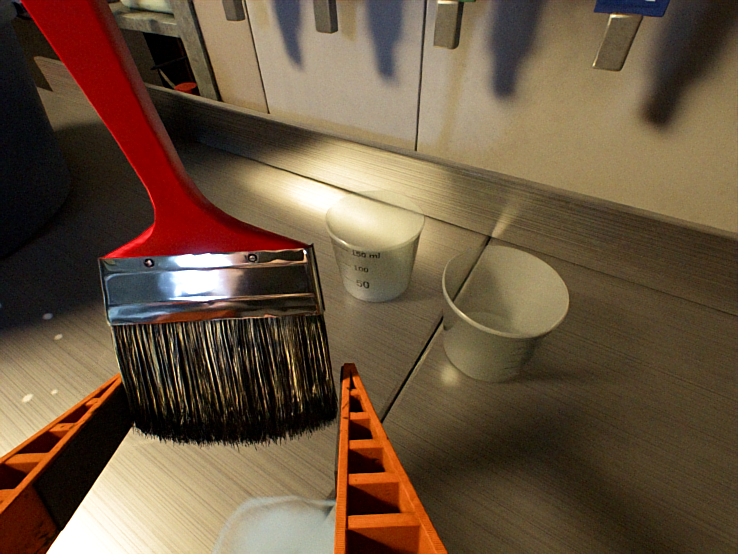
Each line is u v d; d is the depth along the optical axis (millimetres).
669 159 294
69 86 585
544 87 309
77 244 346
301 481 199
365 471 105
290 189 408
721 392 231
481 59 321
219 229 105
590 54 280
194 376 124
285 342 121
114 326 119
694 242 256
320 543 179
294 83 442
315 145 387
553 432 215
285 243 113
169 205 98
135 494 196
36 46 1635
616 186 327
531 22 287
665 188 308
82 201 398
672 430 215
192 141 498
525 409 225
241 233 107
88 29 66
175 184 92
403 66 360
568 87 300
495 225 332
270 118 400
